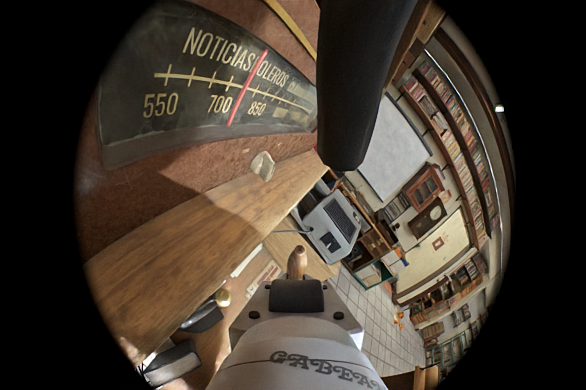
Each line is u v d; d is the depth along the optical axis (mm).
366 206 2019
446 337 1820
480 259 1563
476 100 671
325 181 1867
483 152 964
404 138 1667
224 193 105
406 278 2711
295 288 79
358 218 589
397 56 225
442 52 748
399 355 1546
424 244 2874
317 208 473
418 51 596
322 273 524
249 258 519
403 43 167
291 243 539
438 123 1229
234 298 410
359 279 2198
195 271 62
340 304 76
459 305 1613
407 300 2508
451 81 971
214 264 71
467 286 1588
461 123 1017
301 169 214
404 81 1406
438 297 2477
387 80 386
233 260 81
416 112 1478
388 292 2685
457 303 1709
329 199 538
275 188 149
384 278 2030
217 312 321
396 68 275
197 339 253
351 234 492
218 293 347
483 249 1501
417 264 2683
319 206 478
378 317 1960
